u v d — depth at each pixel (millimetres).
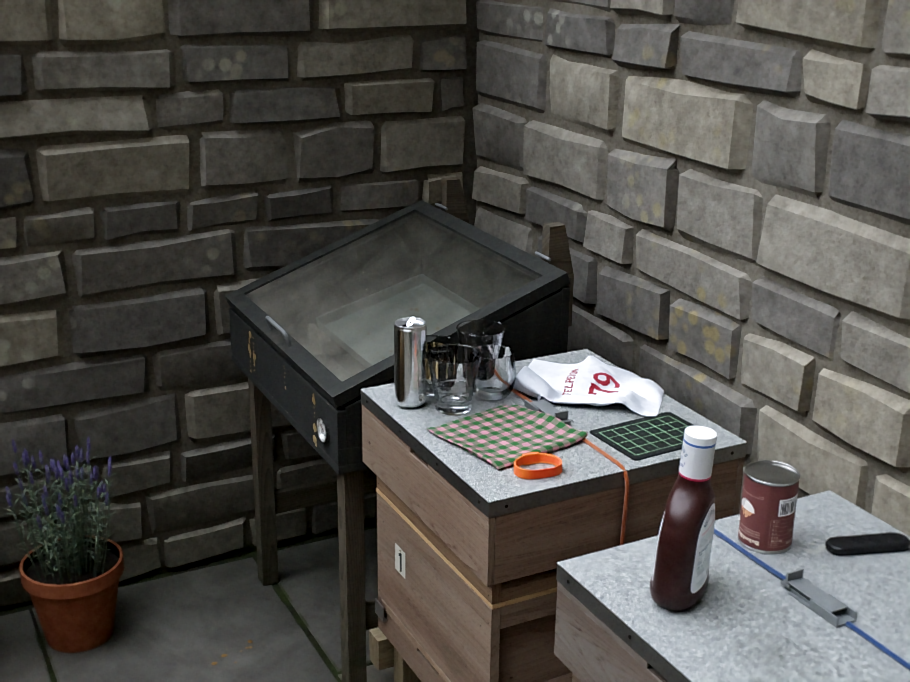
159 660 2909
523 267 2669
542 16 2908
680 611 1573
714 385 2507
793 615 1568
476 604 1996
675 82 2486
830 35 2069
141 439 3126
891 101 1968
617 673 1585
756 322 2377
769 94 2249
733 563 1689
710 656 1480
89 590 2851
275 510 3170
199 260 3051
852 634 1529
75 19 2733
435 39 3167
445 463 1974
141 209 2934
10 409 2952
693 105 2420
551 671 2088
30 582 2842
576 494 1927
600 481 1942
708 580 1646
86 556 2900
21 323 2892
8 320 2879
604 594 1609
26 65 2731
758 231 2328
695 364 2573
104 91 2827
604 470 1958
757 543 1713
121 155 2872
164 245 2989
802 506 1851
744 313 2395
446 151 3271
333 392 2420
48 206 2850
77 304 2955
